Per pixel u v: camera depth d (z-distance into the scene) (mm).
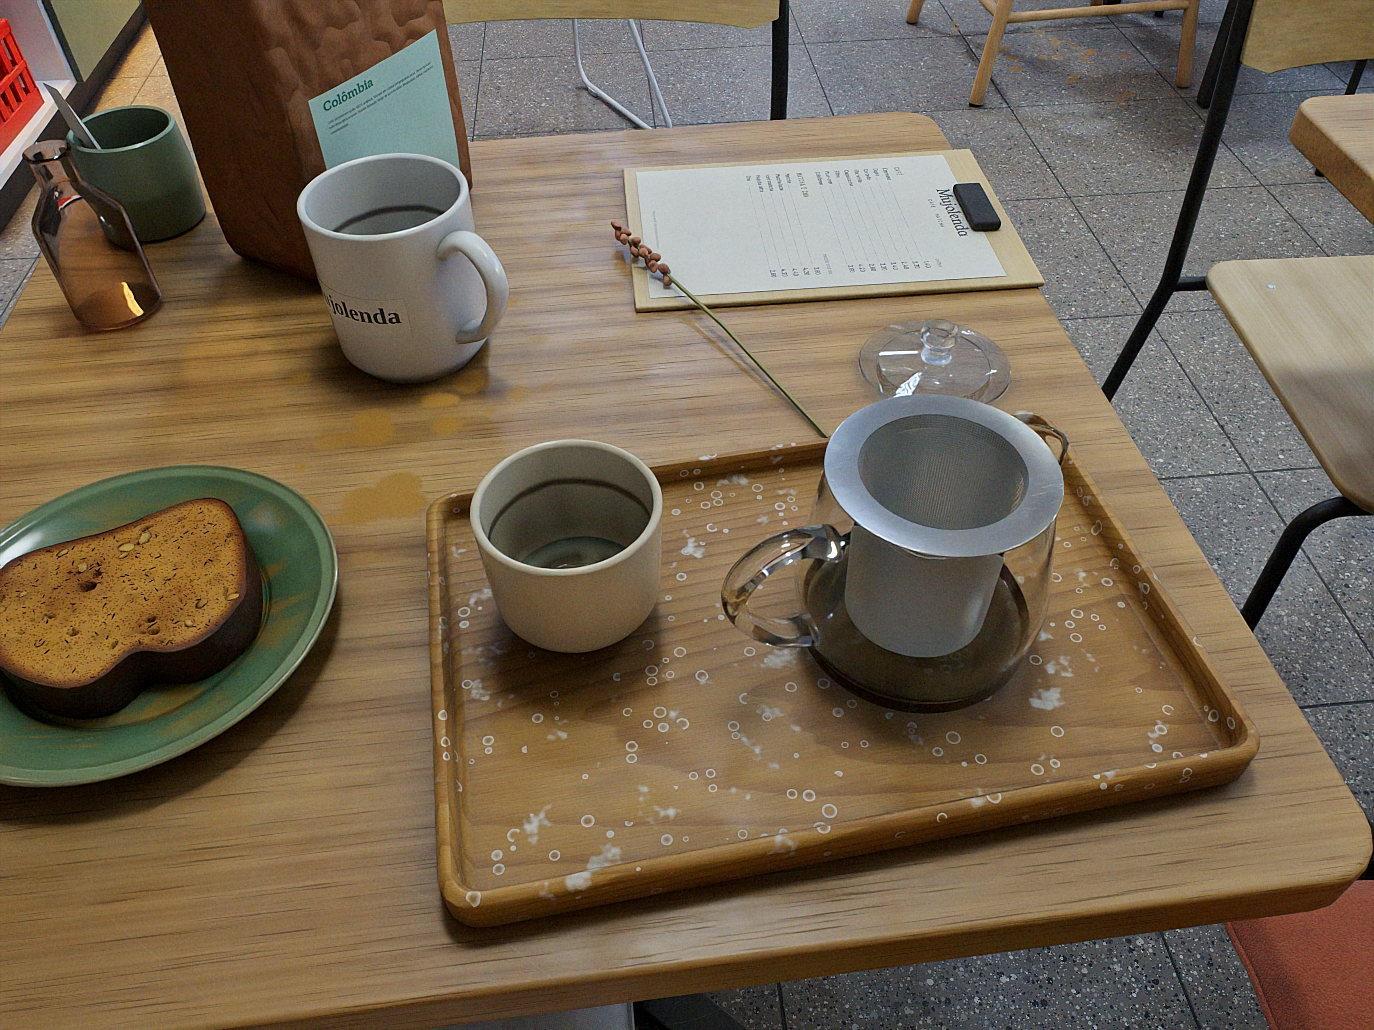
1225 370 1749
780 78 1143
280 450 538
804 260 645
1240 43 1011
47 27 2232
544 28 2765
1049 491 374
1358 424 974
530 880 371
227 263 659
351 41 571
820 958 365
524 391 568
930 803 390
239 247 649
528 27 2771
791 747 407
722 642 442
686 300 618
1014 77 2526
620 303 624
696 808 389
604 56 2639
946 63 2585
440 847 367
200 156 610
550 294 631
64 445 543
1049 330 600
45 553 455
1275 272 1147
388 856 385
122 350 598
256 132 575
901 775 398
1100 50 2625
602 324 610
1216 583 470
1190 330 1826
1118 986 1069
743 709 419
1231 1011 1051
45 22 2225
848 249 653
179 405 564
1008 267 638
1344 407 991
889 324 606
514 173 733
